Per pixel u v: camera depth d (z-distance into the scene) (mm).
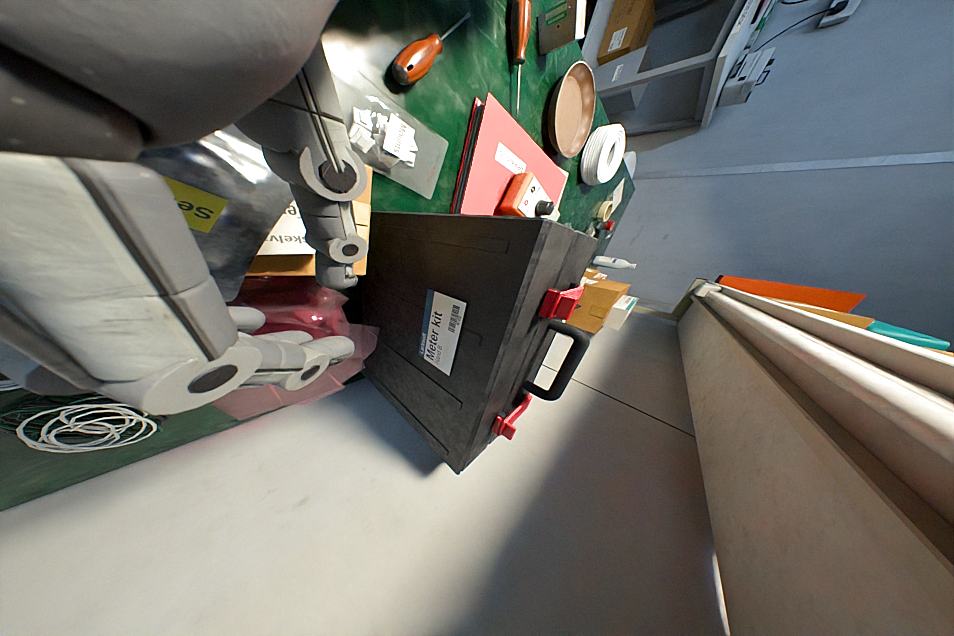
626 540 230
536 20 318
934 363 149
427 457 288
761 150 1191
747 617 162
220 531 197
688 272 1465
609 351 698
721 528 223
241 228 97
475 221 152
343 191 76
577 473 294
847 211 1063
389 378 297
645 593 195
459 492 253
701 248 1405
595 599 188
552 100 399
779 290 786
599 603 186
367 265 278
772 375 252
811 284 1166
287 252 126
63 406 172
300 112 55
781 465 204
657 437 374
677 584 203
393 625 162
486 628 166
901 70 928
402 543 205
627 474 302
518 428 354
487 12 267
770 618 151
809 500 169
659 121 1424
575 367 208
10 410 156
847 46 992
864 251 1054
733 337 388
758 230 1246
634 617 181
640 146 1505
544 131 436
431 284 198
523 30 287
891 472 135
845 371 163
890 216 999
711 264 1389
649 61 1200
